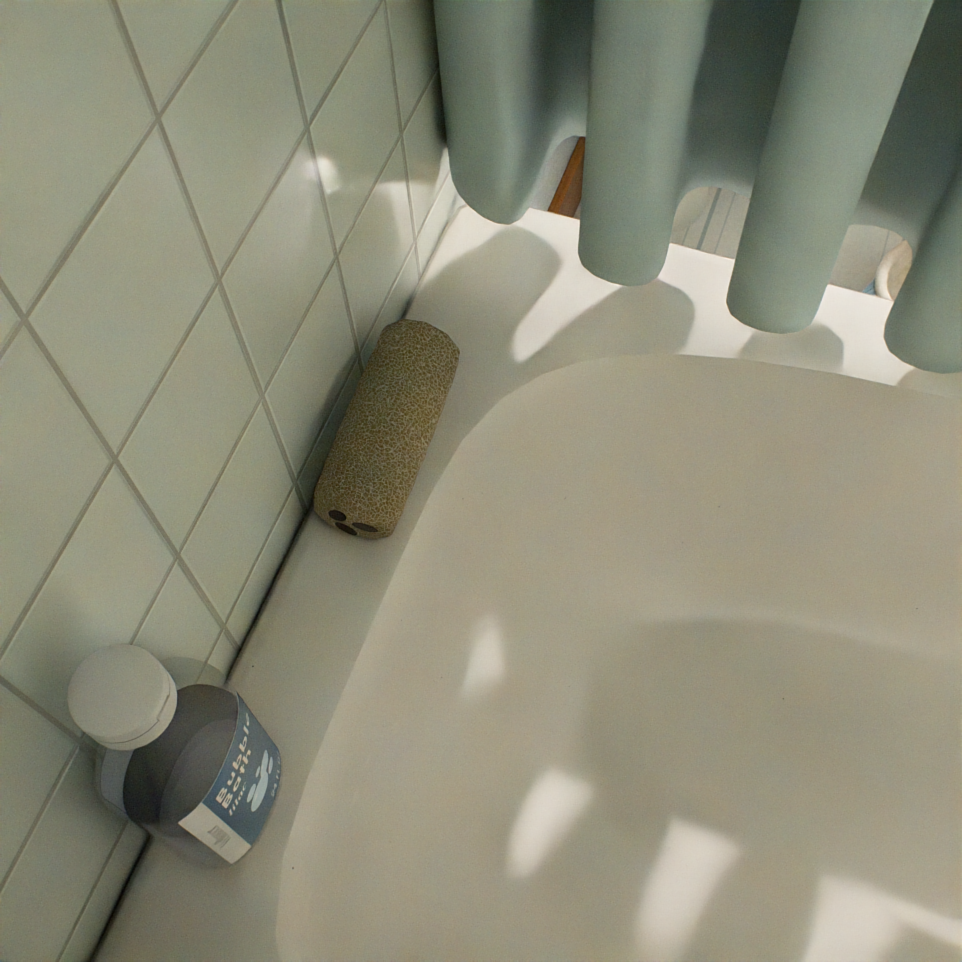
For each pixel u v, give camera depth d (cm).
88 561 53.0
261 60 54.6
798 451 91.6
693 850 98.4
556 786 100.2
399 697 81.3
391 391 75.9
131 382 51.9
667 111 65.5
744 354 84.2
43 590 50.0
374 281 79.4
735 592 106.7
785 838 98.7
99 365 48.9
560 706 102.6
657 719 103.5
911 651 105.1
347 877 77.9
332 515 74.8
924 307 71.3
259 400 66.4
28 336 43.6
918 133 73.5
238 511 68.4
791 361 83.8
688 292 86.4
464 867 93.7
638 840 98.7
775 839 98.7
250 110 55.0
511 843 97.2
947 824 98.9
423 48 75.0
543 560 99.2
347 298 75.3
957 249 66.2
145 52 45.3
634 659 105.7
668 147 68.2
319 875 73.0
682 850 98.4
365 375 78.0
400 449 74.9
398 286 84.8
